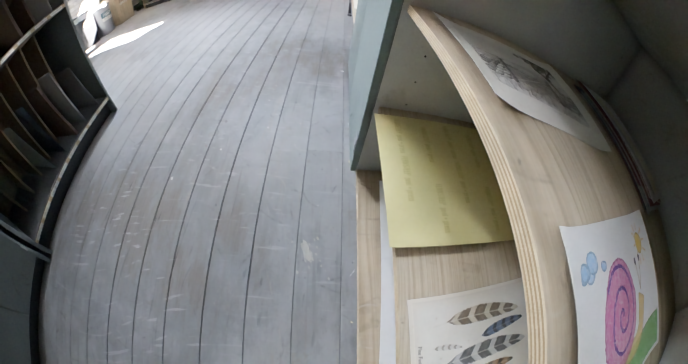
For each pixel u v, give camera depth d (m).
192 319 0.518
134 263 0.559
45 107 0.402
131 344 0.411
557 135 0.156
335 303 0.611
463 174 0.417
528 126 0.150
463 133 0.482
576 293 0.069
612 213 0.118
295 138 0.907
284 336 0.543
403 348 0.257
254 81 1.086
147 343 0.434
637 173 0.156
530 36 0.287
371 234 0.611
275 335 0.541
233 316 0.550
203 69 1.133
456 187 0.398
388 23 0.329
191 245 0.636
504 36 0.306
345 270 0.666
